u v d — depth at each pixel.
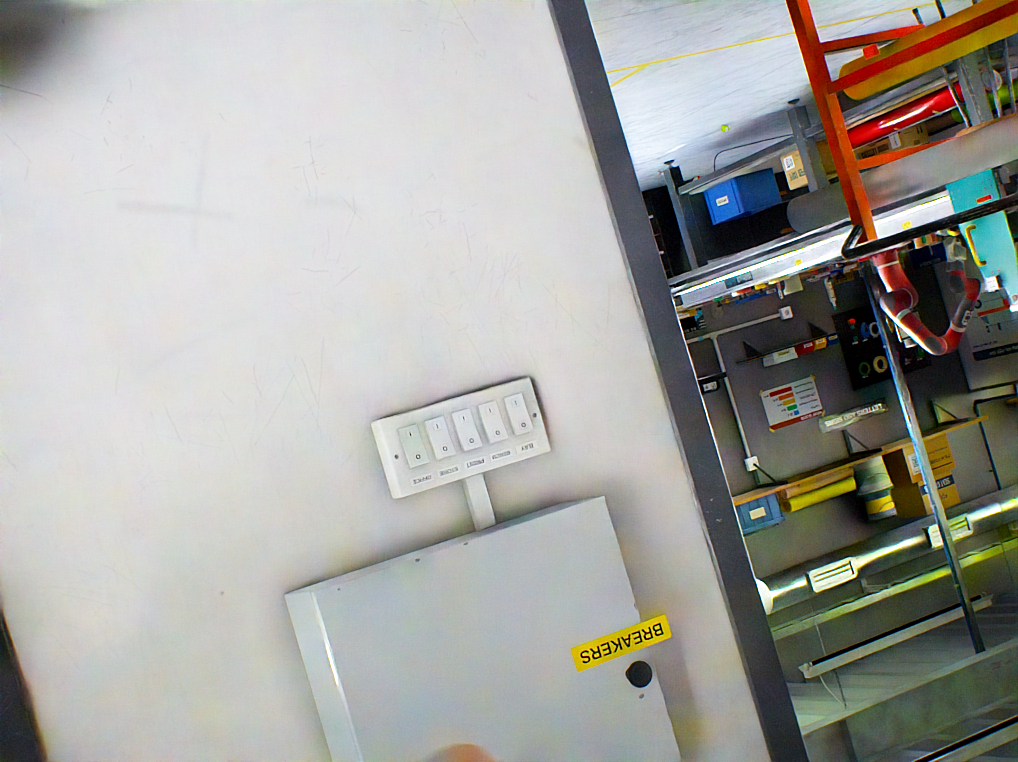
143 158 2.246
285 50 2.342
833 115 4.781
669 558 2.472
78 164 2.212
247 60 2.319
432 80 2.422
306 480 2.276
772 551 13.795
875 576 14.146
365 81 2.382
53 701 2.115
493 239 2.428
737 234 13.425
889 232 9.633
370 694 2.151
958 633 13.804
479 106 2.446
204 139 2.281
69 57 2.225
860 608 14.050
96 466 2.172
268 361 2.277
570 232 2.477
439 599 2.203
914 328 11.063
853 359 14.315
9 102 2.187
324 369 2.306
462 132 2.430
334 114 2.358
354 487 2.301
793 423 14.024
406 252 2.373
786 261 10.494
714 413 13.749
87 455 2.169
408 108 2.402
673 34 6.999
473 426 2.338
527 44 2.488
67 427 2.164
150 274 2.230
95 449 2.174
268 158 2.313
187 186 2.264
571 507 2.292
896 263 11.351
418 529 2.329
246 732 2.203
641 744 2.288
